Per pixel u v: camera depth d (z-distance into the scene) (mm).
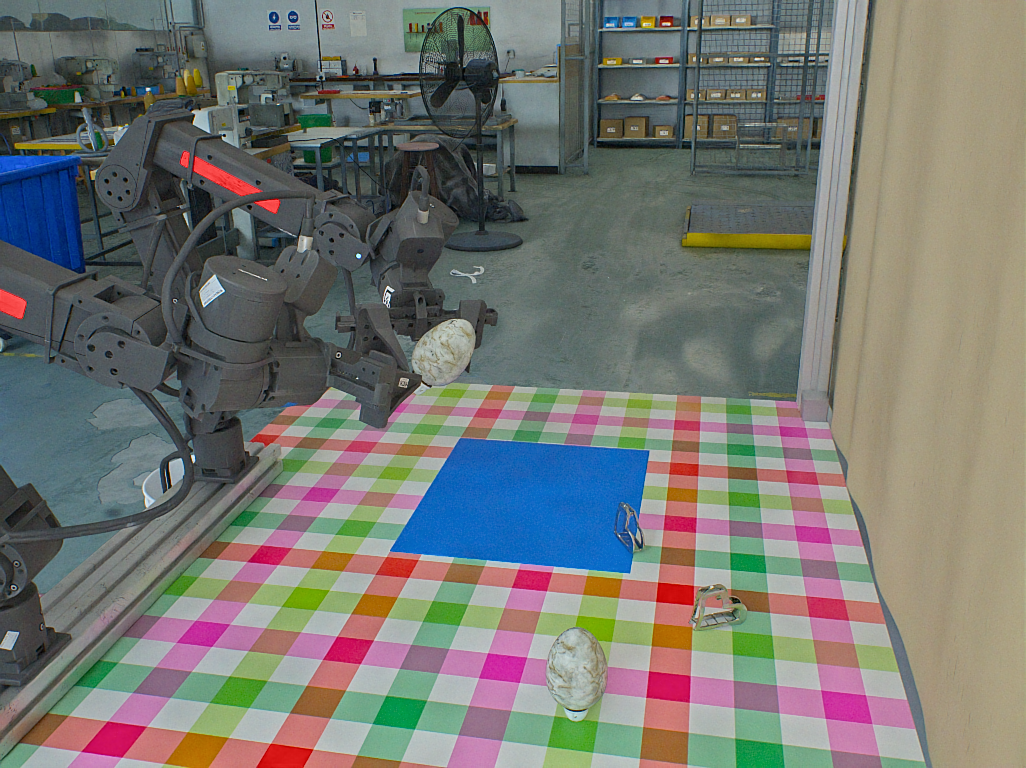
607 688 855
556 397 1533
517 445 1355
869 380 1127
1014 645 596
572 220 7139
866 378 1139
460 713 827
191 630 950
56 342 711
